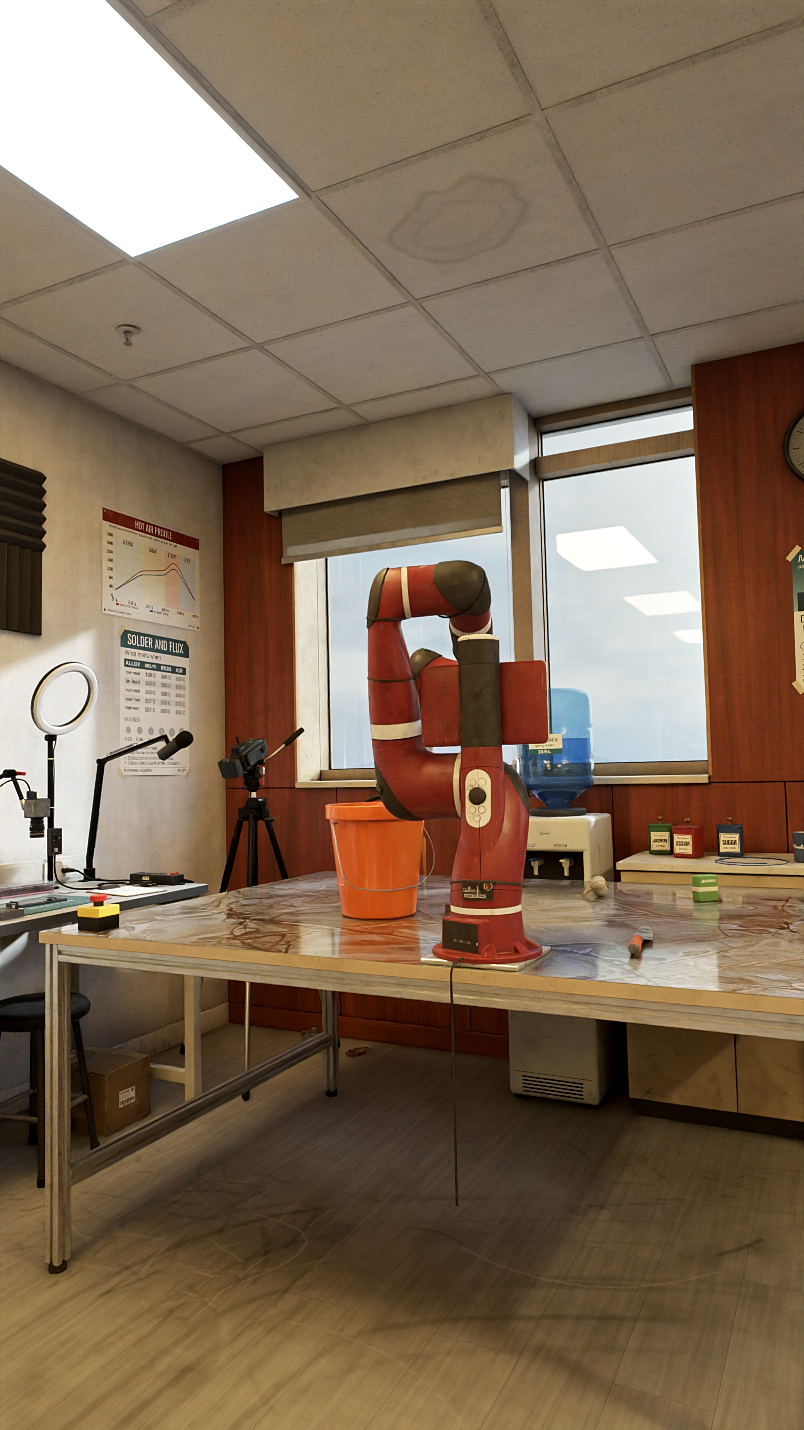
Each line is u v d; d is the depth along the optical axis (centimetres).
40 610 322.4
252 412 366.4
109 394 345.9
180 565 396.9
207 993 399.8
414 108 199.4
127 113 197.8
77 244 247.6
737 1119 278.5
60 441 339.2
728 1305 189.0
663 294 281.3
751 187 229.7
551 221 242.1
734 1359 171.9
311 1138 279.4
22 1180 255.0
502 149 213.3
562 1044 300.9
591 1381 166.7
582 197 231.7
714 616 324.2
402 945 185.7
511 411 352.0
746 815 316.3
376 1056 357.4
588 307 288.2
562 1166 256.0
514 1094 312.8
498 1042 352.1
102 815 349.1
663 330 304.8
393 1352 176.3
